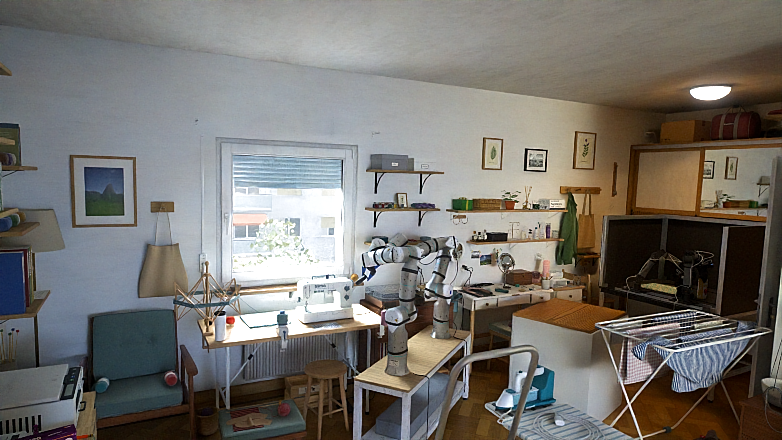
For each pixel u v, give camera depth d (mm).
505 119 5081
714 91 4363
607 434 1830
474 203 4920
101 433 3435
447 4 2551
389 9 2651
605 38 3071
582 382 3557
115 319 3436
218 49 3611
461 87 4795
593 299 5550
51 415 2118
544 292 4908
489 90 4952
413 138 4606
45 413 2107
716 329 3305
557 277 5157
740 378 4742
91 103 3410
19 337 3353
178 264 3713
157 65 3573
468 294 4653
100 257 3527
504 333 4560
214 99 3773
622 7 2525
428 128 4670
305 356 4188
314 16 2802
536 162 5306
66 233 3418
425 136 4663
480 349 5208
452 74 4247
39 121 3285
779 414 2689
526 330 3840
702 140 5433
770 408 2742
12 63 3190
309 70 4090
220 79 3779
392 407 3401
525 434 1813
